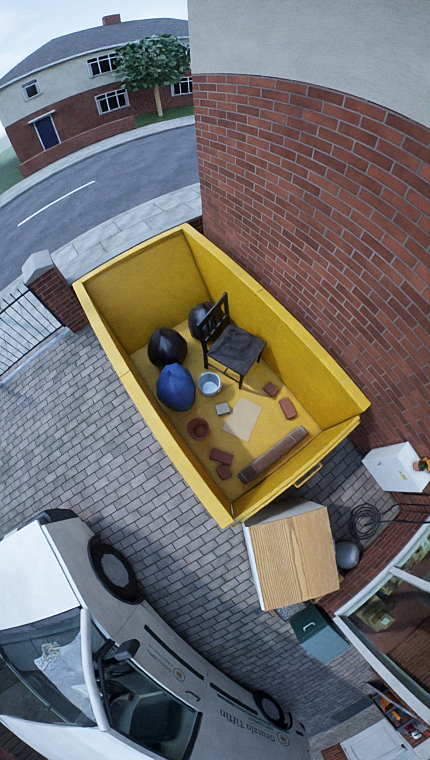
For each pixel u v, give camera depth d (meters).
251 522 1.747
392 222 0.902
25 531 1.441
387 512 2.257
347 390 1.752
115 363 1.850
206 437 2.544
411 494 1.929
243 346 2.399
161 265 2.564
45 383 2.866
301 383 2.364
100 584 1.453
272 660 1.625
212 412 2.636
